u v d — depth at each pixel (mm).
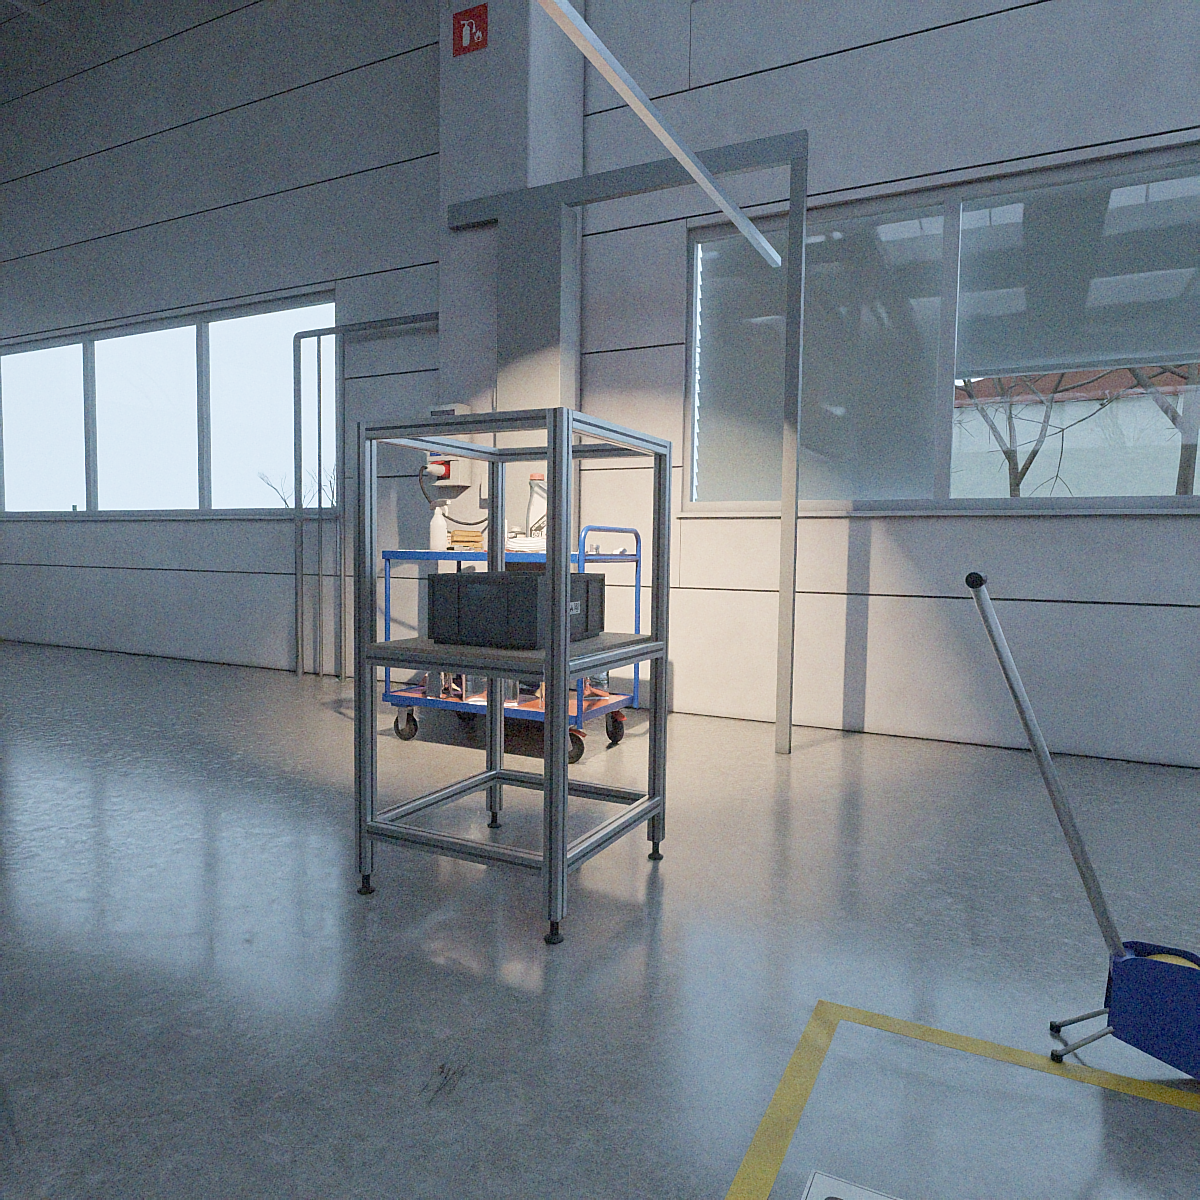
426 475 5110
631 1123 1248
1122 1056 1433
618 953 1773
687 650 4371
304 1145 1192
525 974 1680
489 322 4176
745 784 3074
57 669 5611
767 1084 1343
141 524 6321
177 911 1945
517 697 3479
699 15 4179
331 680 5316
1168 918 1983
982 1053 1435
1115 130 3415
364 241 5216
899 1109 1288
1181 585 3388
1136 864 2329
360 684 2024
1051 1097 1321
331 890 2076
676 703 4413
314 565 5539
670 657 4416
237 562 5869
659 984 1648
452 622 2015
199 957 1730
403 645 1989
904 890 2126
